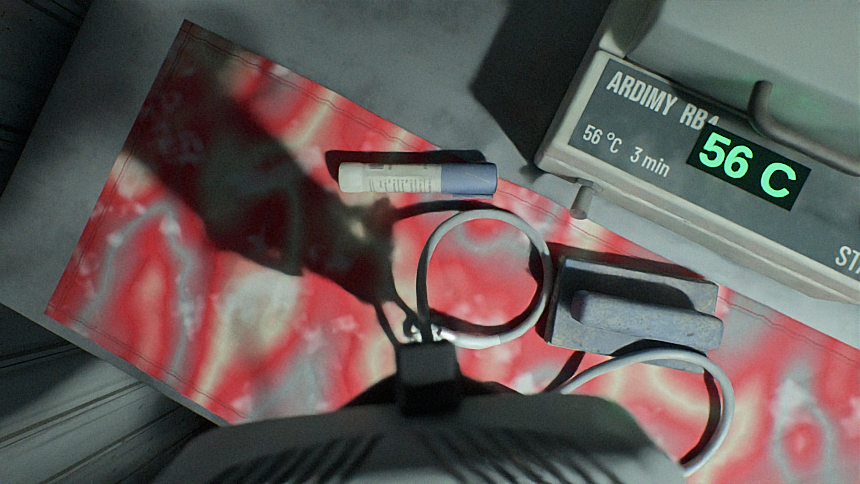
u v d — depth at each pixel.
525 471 0.065
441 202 0.326
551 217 0.320
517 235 0.322
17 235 0.354
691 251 0.313
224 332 0.338
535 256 0.320
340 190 0.333
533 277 0.320
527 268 0.321
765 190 0.238
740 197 0.239
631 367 0.314
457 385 0.077
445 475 0.064
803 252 0.236
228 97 0.341
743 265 0.298
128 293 0.345
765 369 0.307
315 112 0.336
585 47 0.321
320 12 0.337
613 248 0.316
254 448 0.072
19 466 0.552
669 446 0.311
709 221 0.245
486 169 0.302
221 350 0.338
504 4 0.326
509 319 0.321
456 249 0.325
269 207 0.337
